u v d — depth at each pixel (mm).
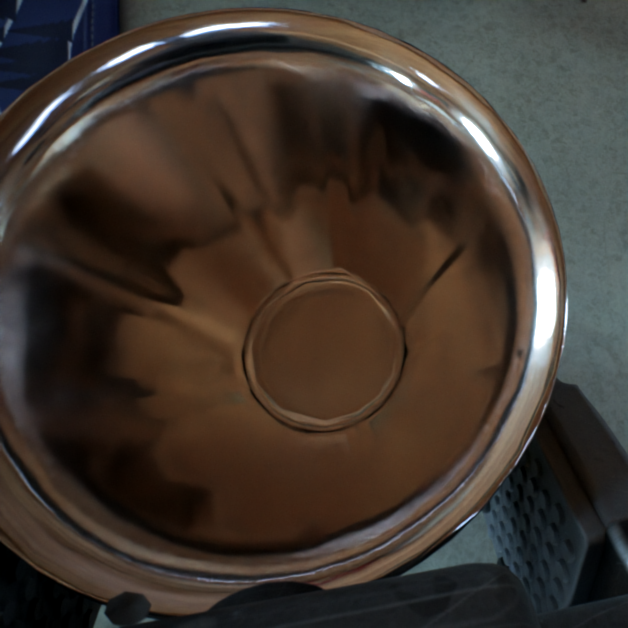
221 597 54
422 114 79
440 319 112
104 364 78
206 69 73
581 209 181
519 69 192
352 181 103
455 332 101
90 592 51
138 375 86
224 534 64
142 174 80
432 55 186
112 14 166
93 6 165
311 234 125
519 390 67
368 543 60
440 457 71
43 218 67
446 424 80
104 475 64
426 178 91
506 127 73
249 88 79
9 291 63
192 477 78
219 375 119
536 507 82
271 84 79
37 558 51
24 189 64
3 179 62
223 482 81
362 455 99
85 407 70
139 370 87
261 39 73
